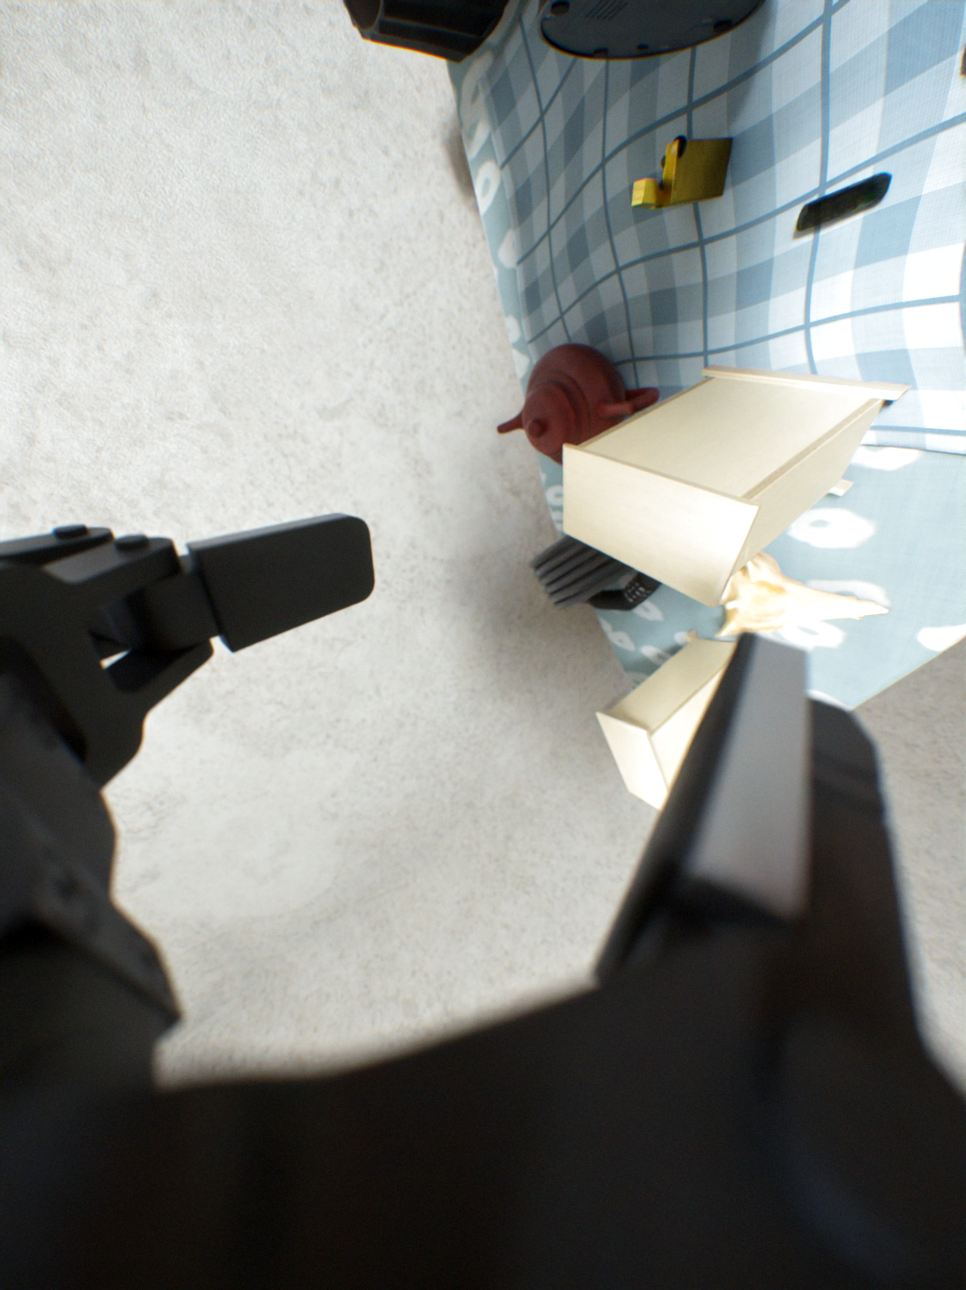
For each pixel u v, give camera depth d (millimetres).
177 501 330
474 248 382
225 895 485
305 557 80
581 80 218
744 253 203
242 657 402
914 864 427
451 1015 458
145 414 300
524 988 458
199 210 275
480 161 299
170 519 332
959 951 361
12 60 212
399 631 490
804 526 252
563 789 669
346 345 355
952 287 154
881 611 235
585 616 666
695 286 230
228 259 293
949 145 137
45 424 272
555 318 322
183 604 66
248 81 264
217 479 340
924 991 349
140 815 399
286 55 268
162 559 62
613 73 204
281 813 488
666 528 177
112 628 68
